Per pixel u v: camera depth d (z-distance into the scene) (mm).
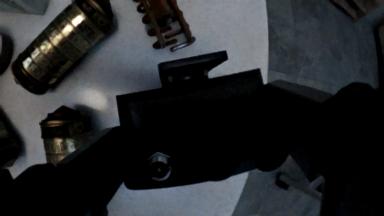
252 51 146
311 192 341
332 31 636
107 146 64
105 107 173
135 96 57
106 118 171
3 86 212
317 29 690
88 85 181
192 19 165
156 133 52
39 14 208
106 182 55
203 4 164
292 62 737
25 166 186
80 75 184
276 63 767
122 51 177
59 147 128
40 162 182
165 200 144
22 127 194
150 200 148
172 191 145
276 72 761
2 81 213
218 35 156
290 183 513
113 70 176
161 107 52
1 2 187
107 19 147
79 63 187
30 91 154
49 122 131
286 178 557
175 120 51
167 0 139
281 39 772
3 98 209
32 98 196
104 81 177
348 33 552
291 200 574
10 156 165
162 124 52
